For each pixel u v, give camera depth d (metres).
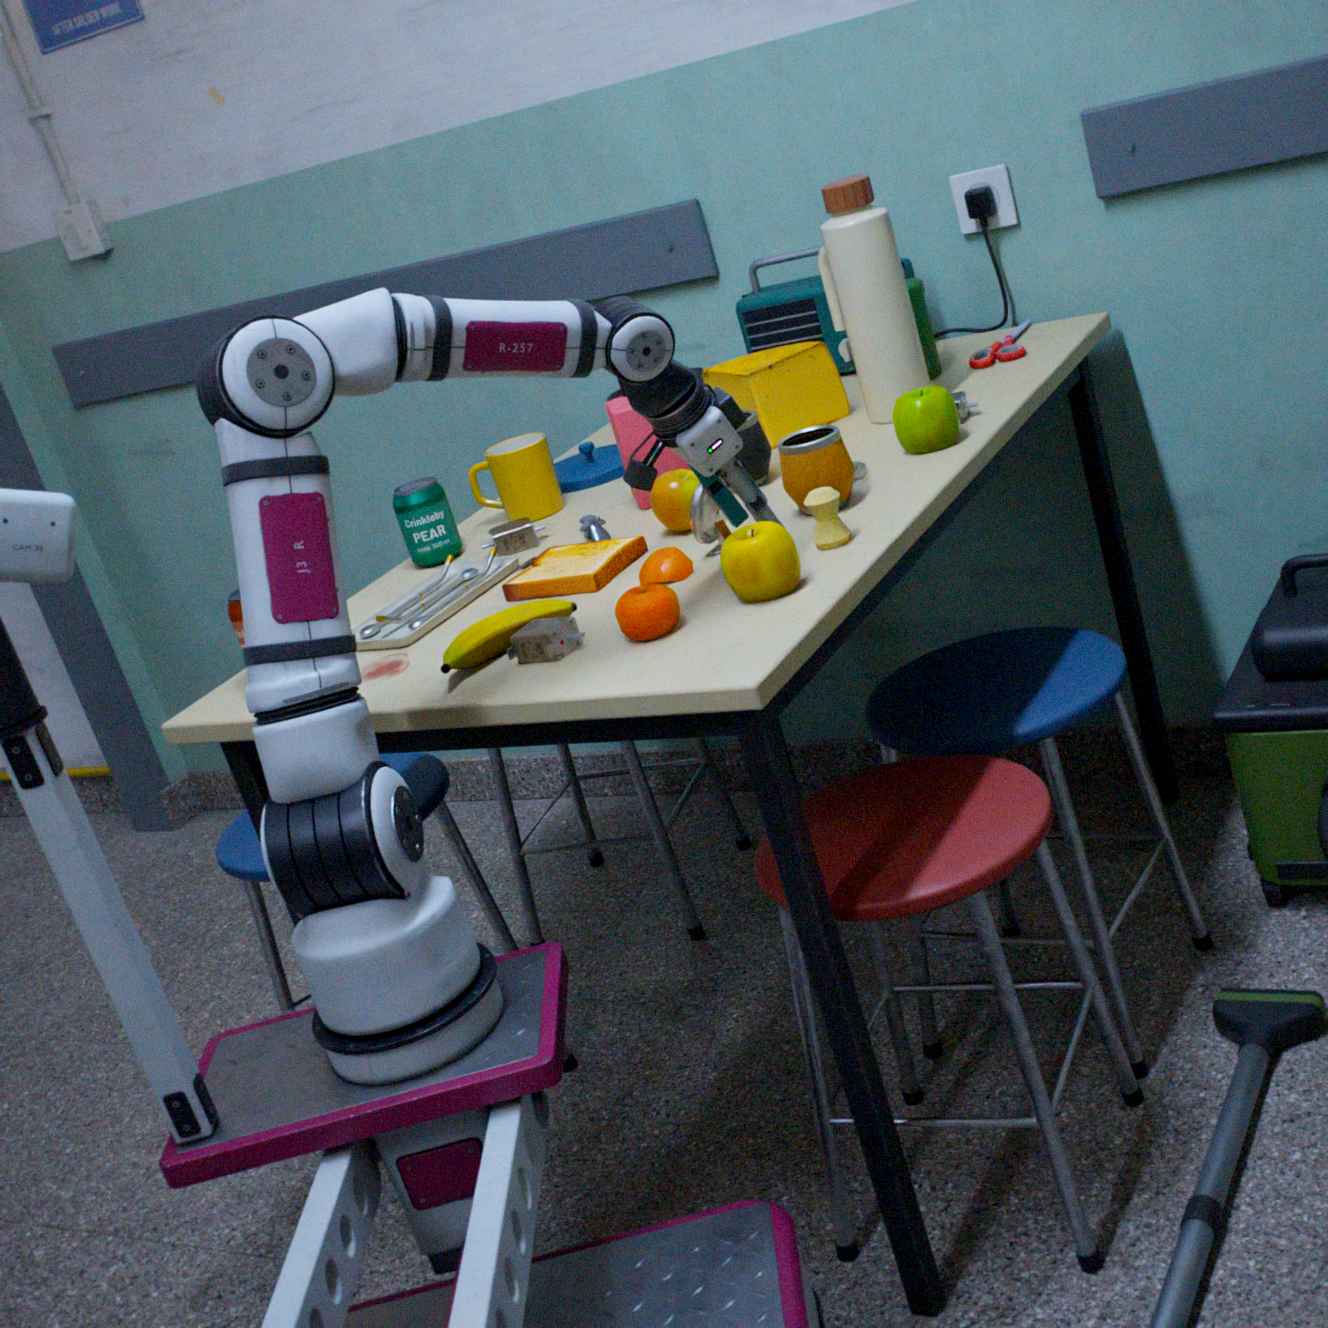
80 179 3.229
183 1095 1.512
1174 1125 2.011
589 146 2.753
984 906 1.741
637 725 1.679
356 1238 1.473
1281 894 2.335
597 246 2.799
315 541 1.502
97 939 1.462
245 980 2.999
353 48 2.862
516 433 3.046
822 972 1.703
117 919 1.461
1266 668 2.269
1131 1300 1.785
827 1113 1.898
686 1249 1.663
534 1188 1.480
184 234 3.178
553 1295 1.654
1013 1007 1.766
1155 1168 1.954
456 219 2.915
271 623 1.486
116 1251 2.360
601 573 1.925
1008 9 2.393
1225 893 2.421
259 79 2.967
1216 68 2.310
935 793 1.901
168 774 3.749
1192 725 2.710
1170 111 2.339
